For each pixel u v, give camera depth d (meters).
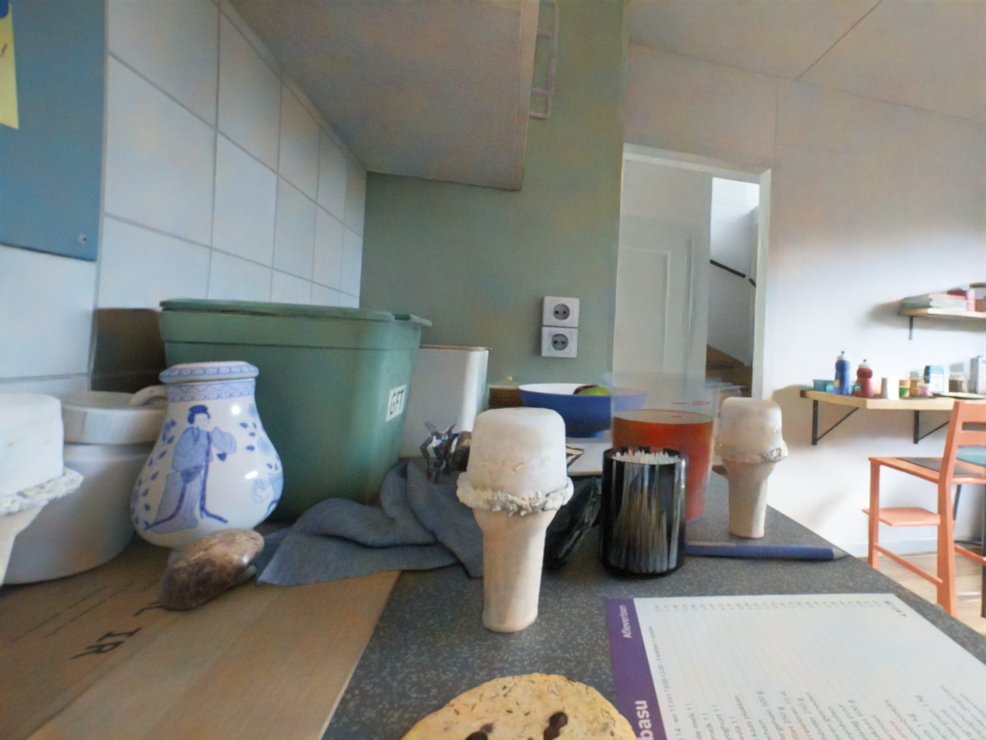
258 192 0.591
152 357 0.436
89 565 0.319
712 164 2.435
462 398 0.682
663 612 0.297
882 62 2.318
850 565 0.379
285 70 0.648
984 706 0.234
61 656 0.243
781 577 0.353
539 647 0.258
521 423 0.262
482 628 0.273
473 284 1.063
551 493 0.267
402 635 0.264
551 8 1.120
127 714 0.207
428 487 0.439
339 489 0.427
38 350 0.340
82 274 0.367
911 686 0.243
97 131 0.369
